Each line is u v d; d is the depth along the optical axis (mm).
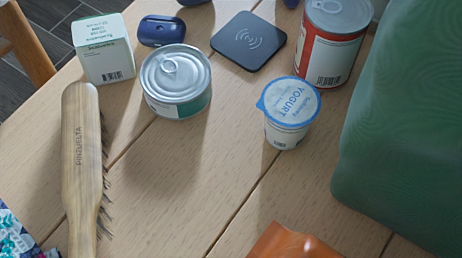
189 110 555
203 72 560
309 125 511
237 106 578
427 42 279
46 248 491
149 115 573
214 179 529
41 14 1683
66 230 501
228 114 572
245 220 505
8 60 1579
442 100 324
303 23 526
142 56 618
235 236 496
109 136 558
